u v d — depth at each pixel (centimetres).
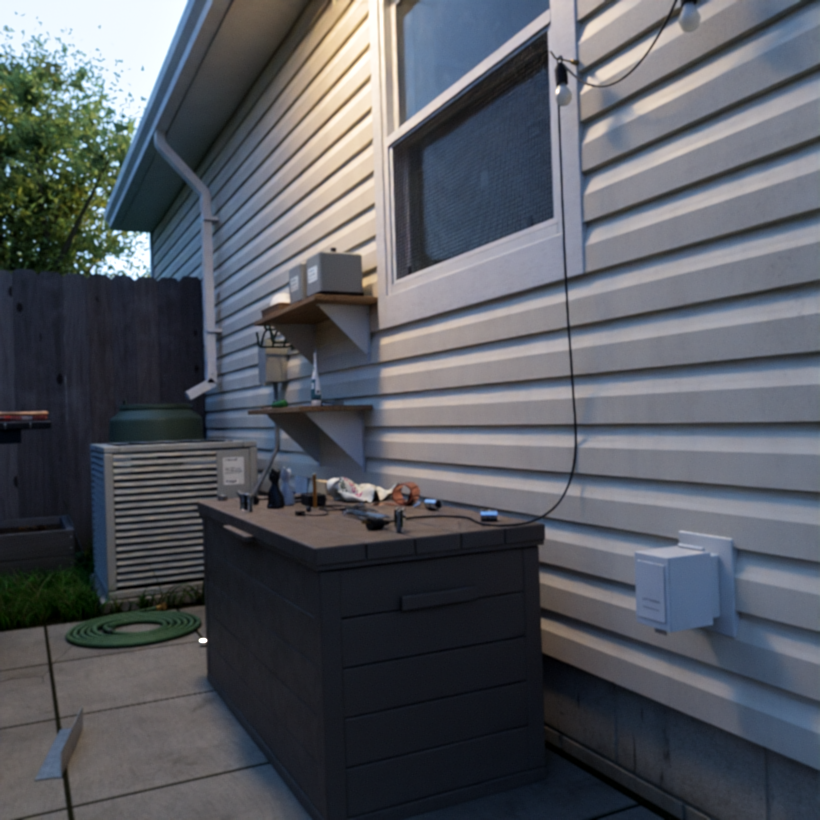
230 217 476.3
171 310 541.6
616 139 170.0
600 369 176.7
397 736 164.8
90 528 516.6
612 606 175.2
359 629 161.5
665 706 164.9
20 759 201.1
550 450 194.1
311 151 342.4
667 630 141.5
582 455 183.1
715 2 146.3
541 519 200.1
